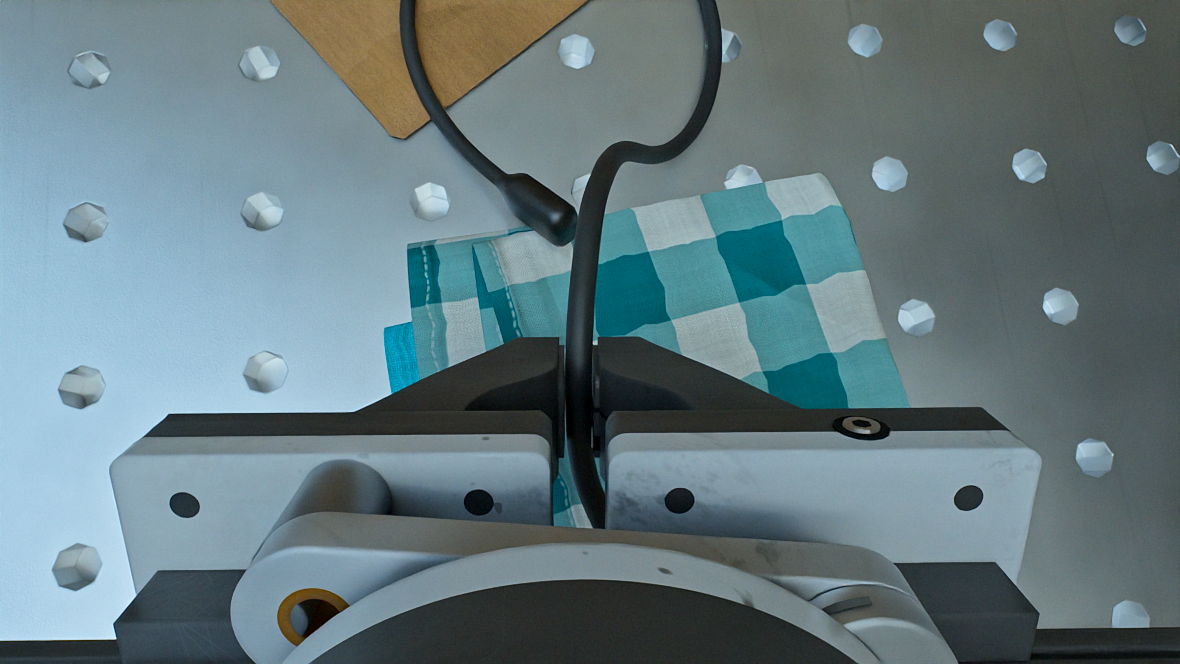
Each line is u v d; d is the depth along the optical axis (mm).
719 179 257
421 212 257
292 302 235
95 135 240
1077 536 244
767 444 76
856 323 234
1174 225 270
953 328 255
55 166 237
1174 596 244
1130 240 268
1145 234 269
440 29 257
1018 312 258
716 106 262
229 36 251
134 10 249
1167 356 260
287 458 74
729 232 240
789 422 81
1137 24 288
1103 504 247
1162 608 242
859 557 62
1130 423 254
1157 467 252
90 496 219
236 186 241
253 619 59
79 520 217
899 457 75
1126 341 260
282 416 83
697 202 241
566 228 220
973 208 264
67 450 221
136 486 75
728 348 232
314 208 242
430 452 75
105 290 231
